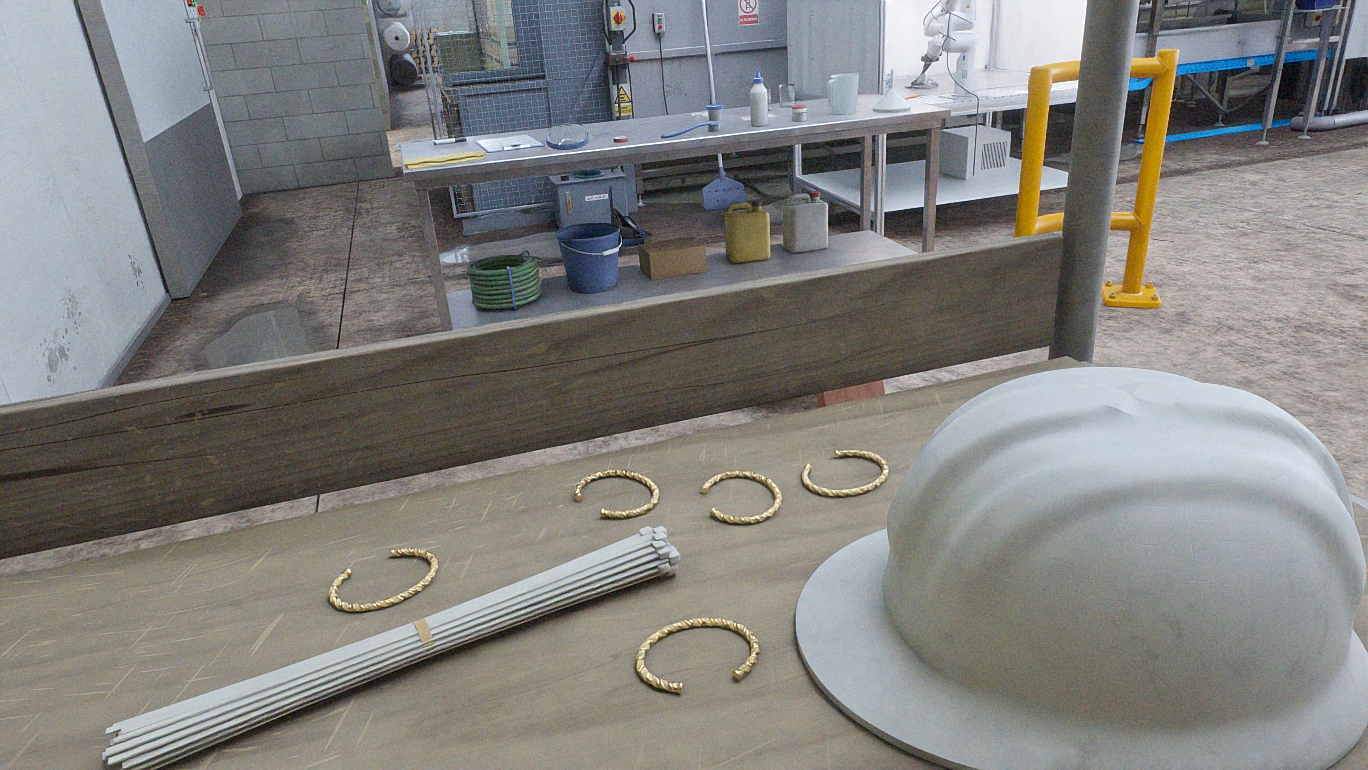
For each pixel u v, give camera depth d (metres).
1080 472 0.394
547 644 0.507
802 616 0.503
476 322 3.666
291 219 6.779
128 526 0.637
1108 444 0.407
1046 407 0.429
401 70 15.225
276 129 7.684
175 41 5.873
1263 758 0.389
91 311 3.924
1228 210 5.403
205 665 0.509
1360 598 0.404
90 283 3.972
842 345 0.769
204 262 5.546
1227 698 0.384
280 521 0.645
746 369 0.748
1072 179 0.791
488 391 0.684
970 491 0.424
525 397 0.695
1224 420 0.416
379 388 0.657
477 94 5.863
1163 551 0.377
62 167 3.900
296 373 0.634
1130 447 0.402
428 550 0.600
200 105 6.252
